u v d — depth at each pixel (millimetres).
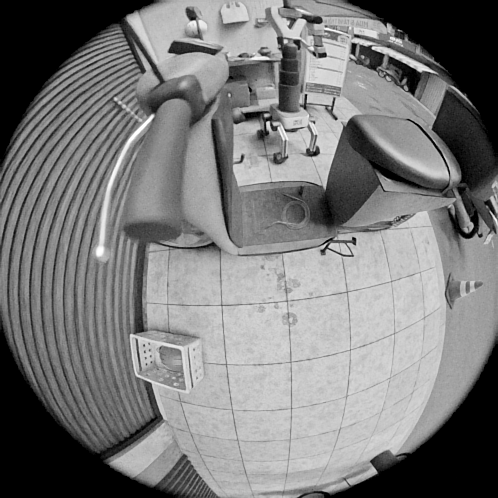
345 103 1637
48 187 294
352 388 675
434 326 658
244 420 680
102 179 700
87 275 589
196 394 775
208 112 216
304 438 553
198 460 452
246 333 900
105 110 517
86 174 556
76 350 352
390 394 559
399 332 744
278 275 990
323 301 909
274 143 1352
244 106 1317
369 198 398
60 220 405
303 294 937
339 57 654
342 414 598
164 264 1090
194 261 1073
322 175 1187
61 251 419
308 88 1159
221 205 398
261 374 804
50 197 323
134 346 717
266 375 799
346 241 751
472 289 378
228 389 782
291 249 706
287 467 379
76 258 515
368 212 460
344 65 738
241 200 811
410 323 742
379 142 266
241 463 453
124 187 921
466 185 184
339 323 852
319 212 739
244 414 701
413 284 830
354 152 410
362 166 390
